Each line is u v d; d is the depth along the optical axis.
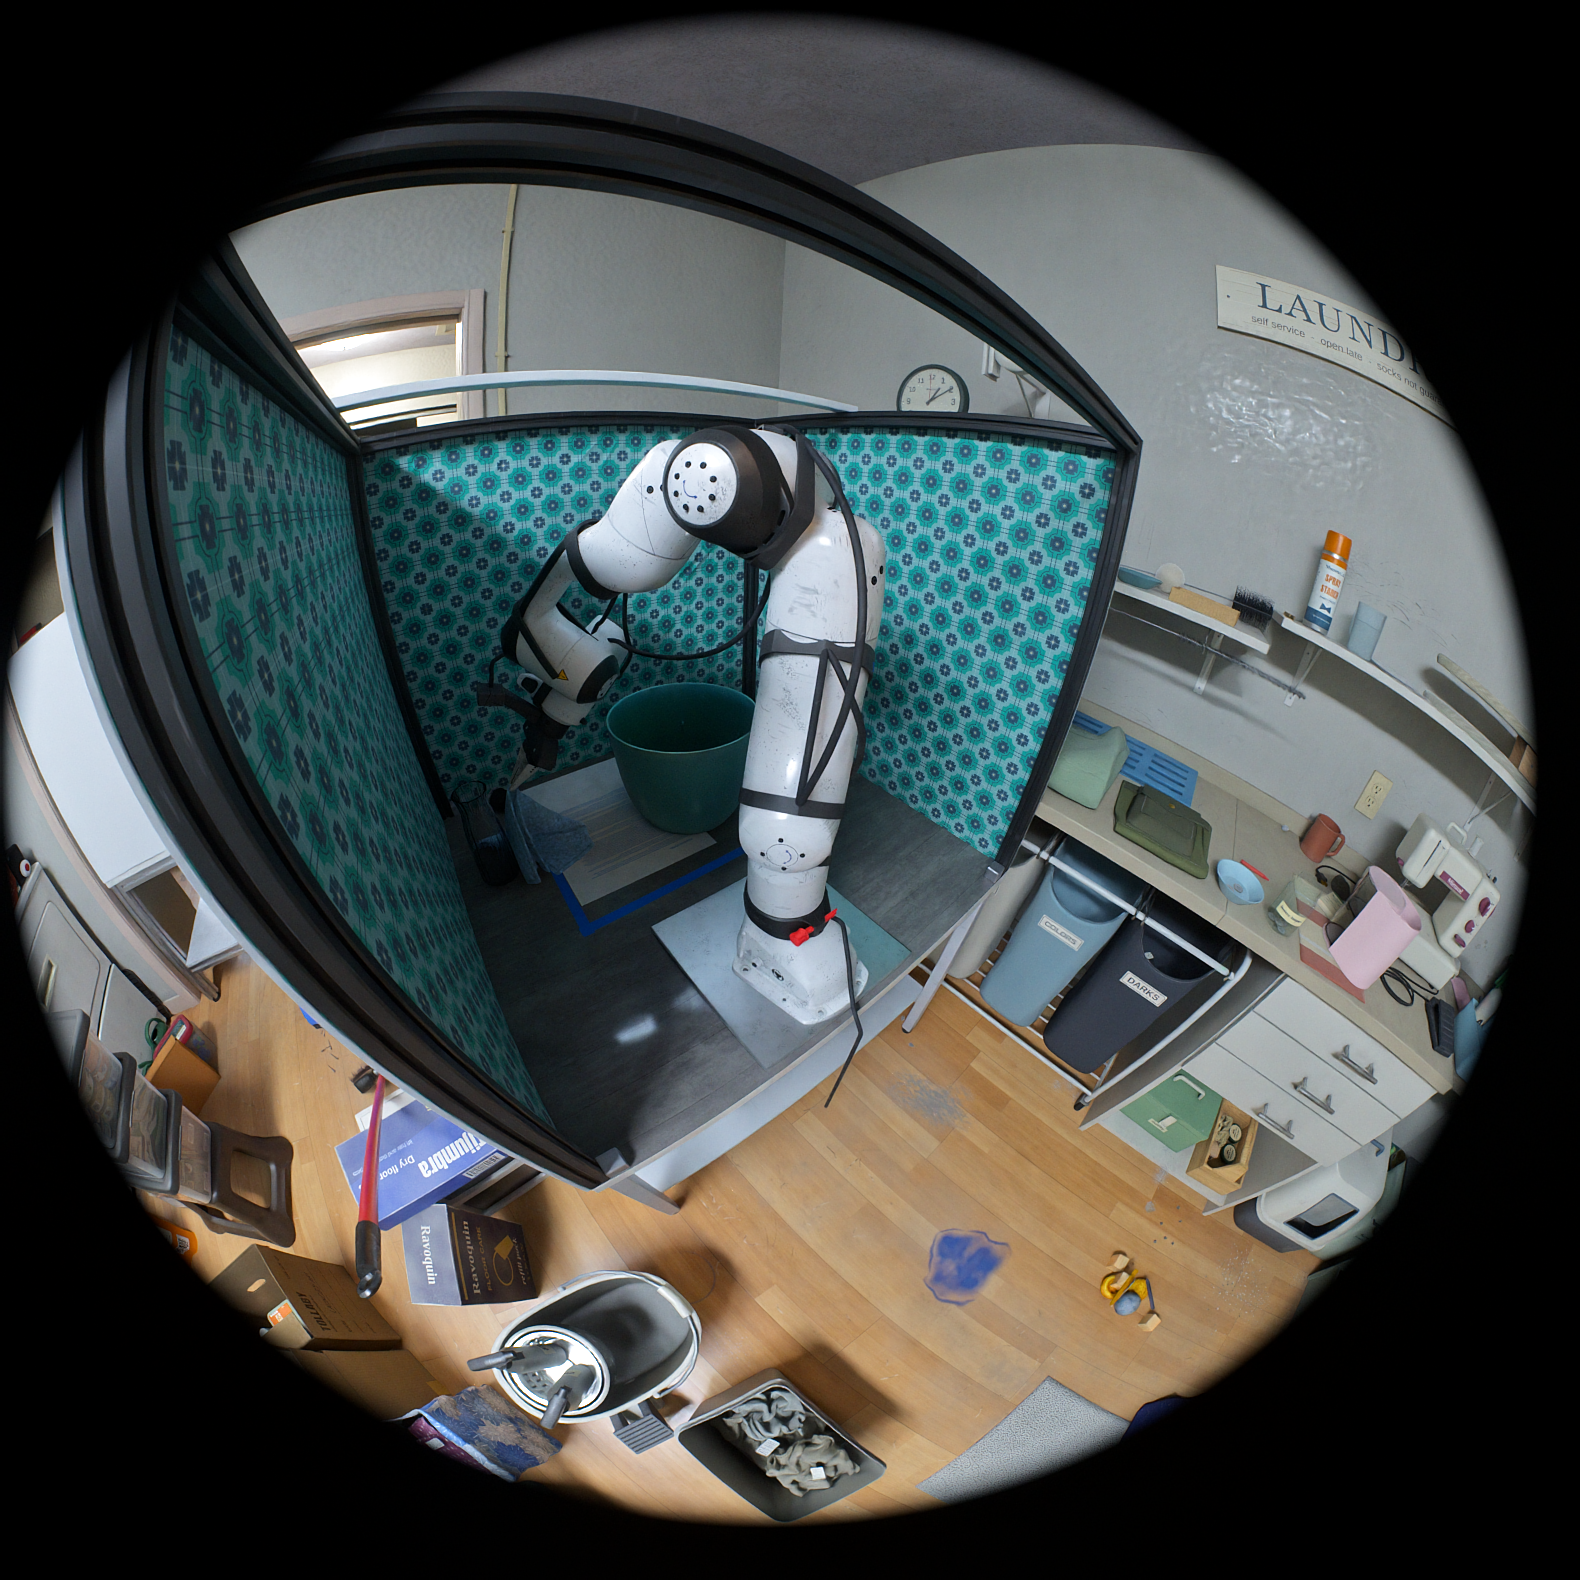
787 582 0.400
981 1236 0.775
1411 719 0.437
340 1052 1.010
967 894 0.859
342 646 0.404
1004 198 0.613
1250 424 0.549
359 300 0.569
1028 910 1.127
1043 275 0.710
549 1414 0.209
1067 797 0.847
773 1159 0.997
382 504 0.613
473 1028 0.393
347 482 0.531
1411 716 0.436
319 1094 0.866
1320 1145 0.365
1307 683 0.665
